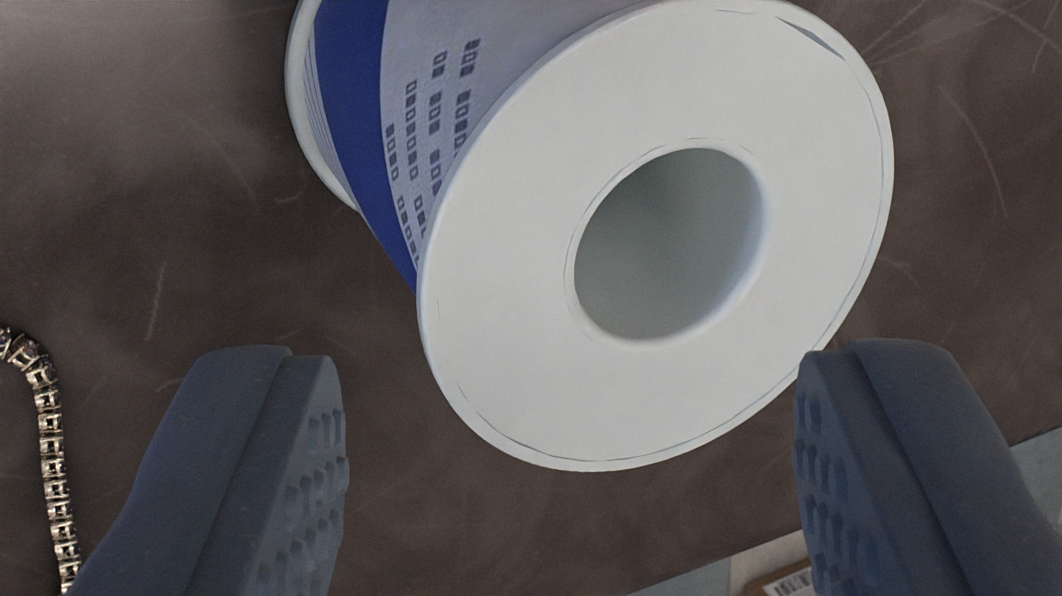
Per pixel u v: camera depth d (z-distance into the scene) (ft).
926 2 0.755
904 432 0.261
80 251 0.614
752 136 0.471
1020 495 0.243
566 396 0.483
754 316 0.504
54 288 0.616
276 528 0.254
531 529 0.789
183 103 0.607
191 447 0.272
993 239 0.852
